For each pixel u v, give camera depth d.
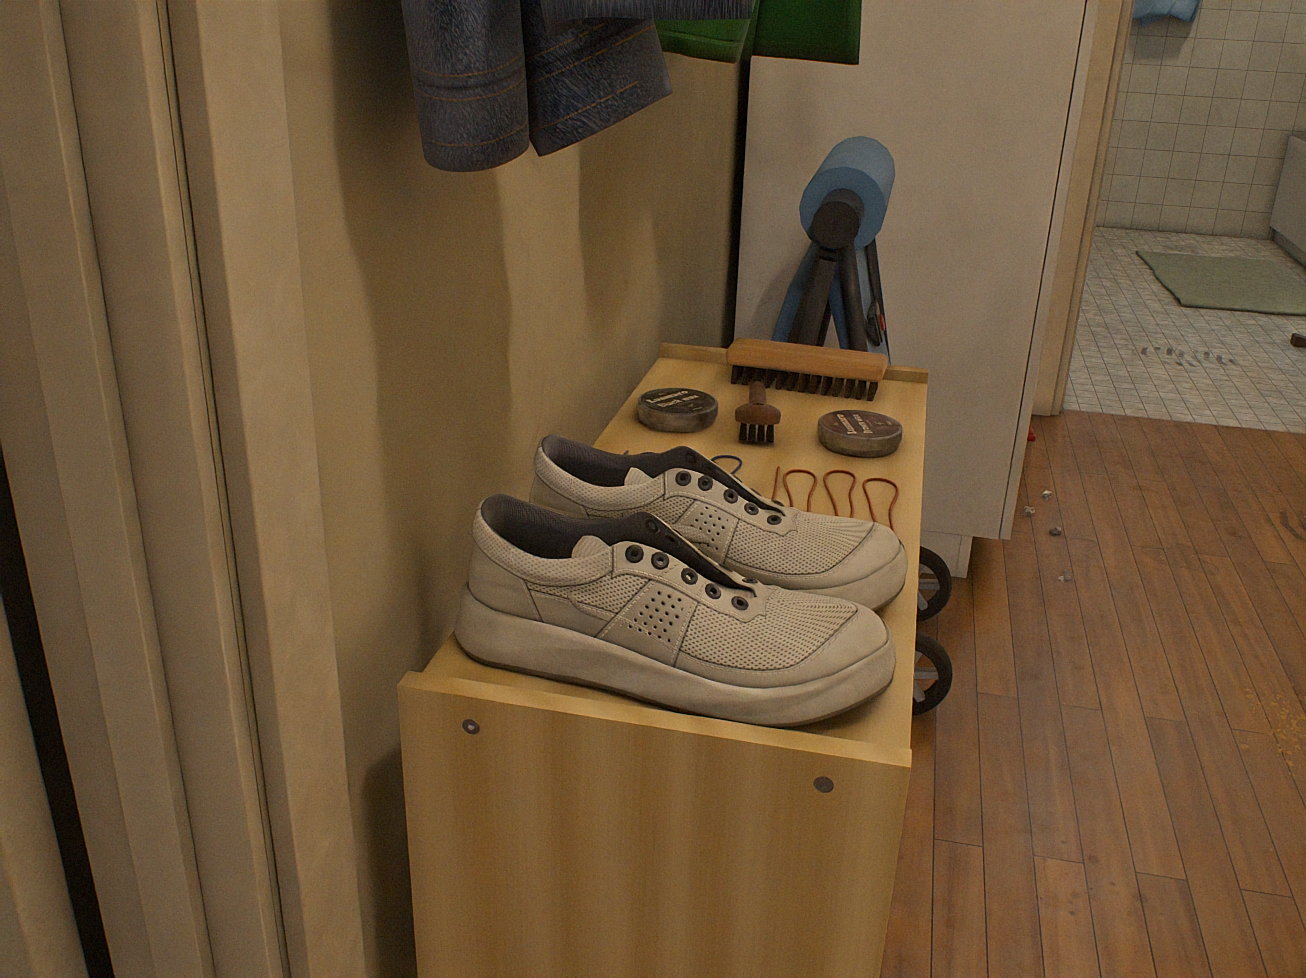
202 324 0.492
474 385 0.820
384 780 0.745
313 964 0.639
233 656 0.548
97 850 0.613
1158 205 4.821
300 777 0.599
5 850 0.568
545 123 0.657
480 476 0.855
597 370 1.150
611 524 0.720
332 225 0.593
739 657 0.656
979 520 1.939
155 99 0.444
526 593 0.689
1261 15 4.473
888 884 0.647
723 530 0.770
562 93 0.650
